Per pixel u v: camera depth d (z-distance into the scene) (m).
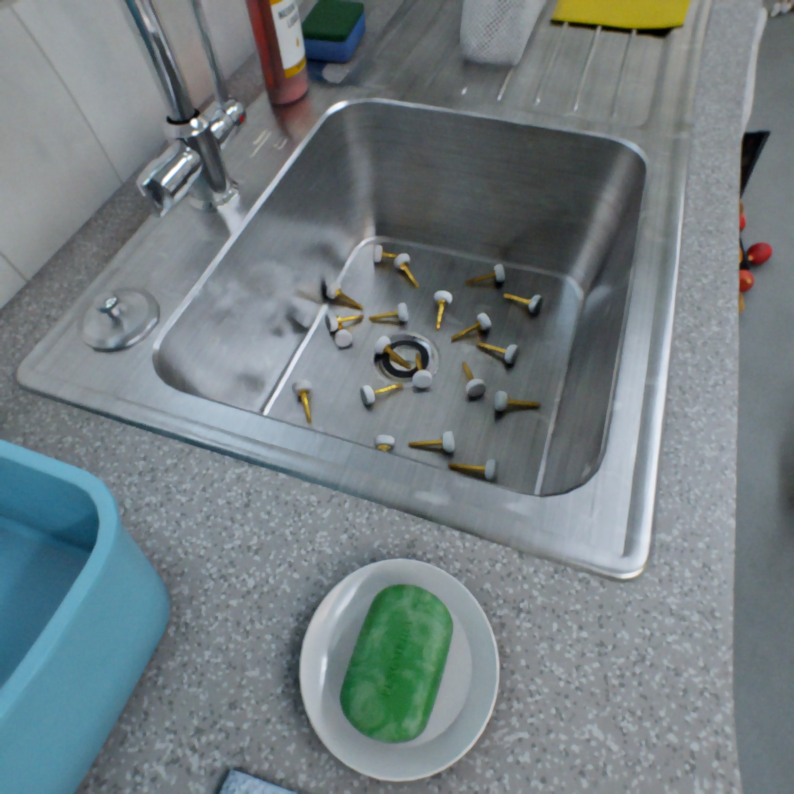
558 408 0.590
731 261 0.445
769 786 0.987
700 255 0.450
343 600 0.301
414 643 0.267
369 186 0.689
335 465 0.353
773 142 2.019
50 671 0.197
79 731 0.239
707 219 0.474
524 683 0.284
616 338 0.418
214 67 0.458
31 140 0.438
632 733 0.269
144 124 0.541
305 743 0.272
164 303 0.440
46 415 0.387
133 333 0.415
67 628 0.191
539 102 0.594
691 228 0.469
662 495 0.337
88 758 0.260
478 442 0.574
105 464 0.364
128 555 0.234
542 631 0.297
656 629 0.295
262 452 0.360
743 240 1.745
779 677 1.069
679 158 0.517
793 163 1.946
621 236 0.547
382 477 0.348
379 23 0.707
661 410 0.366
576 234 0.649
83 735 0.245
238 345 0.528
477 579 0.313
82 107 0.472
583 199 0.611
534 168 0.601
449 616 0.277
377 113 0.611
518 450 0.567
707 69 0.609
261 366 0.579
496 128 0.579
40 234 0.465
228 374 0.523
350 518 0.336
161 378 0.400
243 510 0.342
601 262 0.625
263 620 0.306
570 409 0.521
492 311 0.675
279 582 0.317
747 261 1.647
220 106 0.479
